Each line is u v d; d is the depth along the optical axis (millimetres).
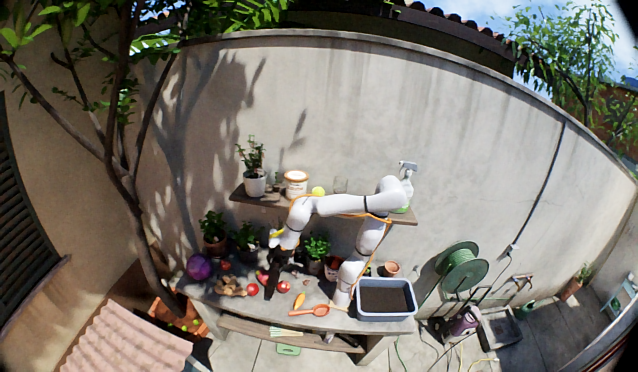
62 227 681
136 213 845
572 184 772
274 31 777
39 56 326
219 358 1219
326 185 1108
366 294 994
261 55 852
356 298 1003
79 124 760
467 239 1132
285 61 854
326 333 1150
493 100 747
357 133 960
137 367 565
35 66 326
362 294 997
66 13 345
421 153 949
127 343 670
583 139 610
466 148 889
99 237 991
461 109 812
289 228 728
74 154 760
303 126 984
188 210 1361
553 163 761
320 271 1169
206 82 939
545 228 980
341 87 876
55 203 635
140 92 1000
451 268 1063
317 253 1094
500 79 675
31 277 393
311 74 868
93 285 875
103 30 692
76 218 798
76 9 129
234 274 1124
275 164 1096
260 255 1288
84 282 799
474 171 932
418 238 1179
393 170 1013
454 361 1143
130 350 644
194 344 1275
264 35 790
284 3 1494
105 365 491
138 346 686
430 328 1512
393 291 1007
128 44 341
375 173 1036
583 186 737
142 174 1294
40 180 521
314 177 1097
